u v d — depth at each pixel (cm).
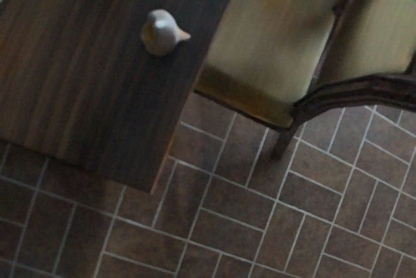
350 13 72.4
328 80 71.5
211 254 128.6
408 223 160.3
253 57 79.4
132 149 48.9
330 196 143.4
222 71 77.2
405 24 55.0
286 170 134.8
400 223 158.6
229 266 131.8
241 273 134.0
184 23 48.7
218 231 128.4
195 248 126.1
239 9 76.6
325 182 141.7
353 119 142.3
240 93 79.9
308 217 141.1
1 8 38.6
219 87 78.2
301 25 82.4
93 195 110.5
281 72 82.3
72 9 42.5
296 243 140.8
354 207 148.4
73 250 110.5
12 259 103.3
